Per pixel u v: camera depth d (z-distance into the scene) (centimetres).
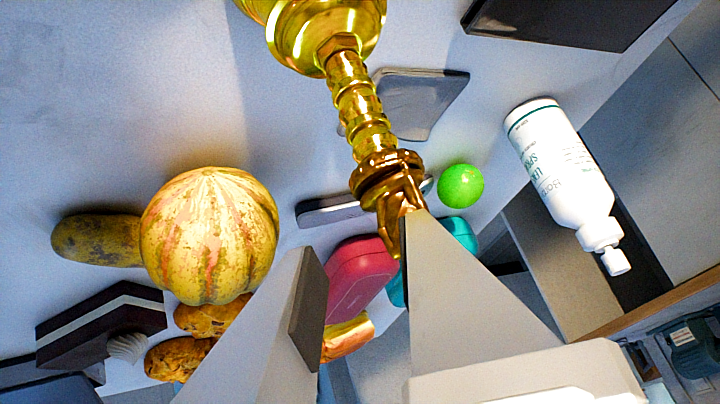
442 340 8.4
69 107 29.6
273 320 11.1
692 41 139.1
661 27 37.3
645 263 223.9
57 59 26.7
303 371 11.3
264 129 35.6
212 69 29.8
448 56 34.1
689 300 152.7
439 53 33.7
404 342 321.5
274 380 9.9
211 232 32.4
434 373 7.4
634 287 216.4
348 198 45.2
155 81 29.6
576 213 37.3
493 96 39.3
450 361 8.0
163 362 66.8
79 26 25.4
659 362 229.2
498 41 34.2
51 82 27.8
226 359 10.6
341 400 352.1
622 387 6.1
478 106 39.9
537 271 211.2
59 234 36.6
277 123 35.4
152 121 32.2
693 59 139.4
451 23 31.7
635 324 166.3
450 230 55.0
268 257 35.2
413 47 32.6
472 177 44.6
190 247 32.2
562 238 222.2
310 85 33.0
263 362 9.9
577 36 33.9
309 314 12.1
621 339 188.4
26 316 50.8
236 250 33.0
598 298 210.1
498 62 36.0
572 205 37.2
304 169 41.1
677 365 183.7
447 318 8.8
